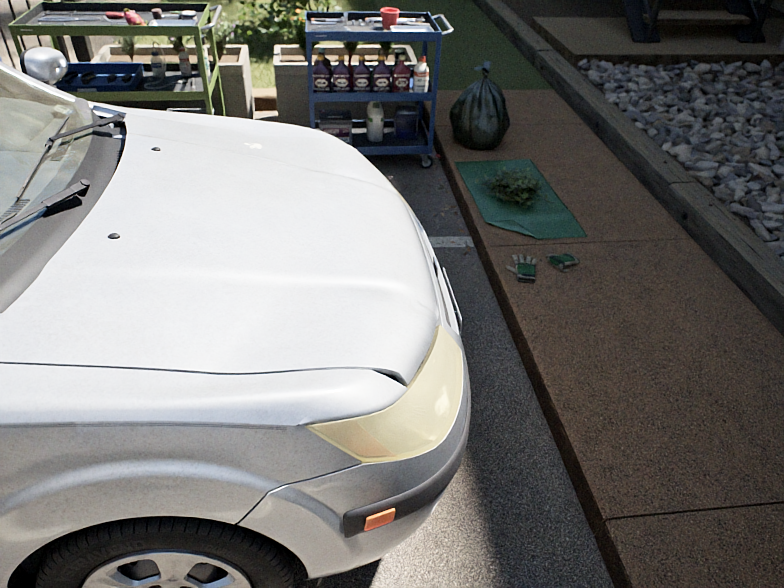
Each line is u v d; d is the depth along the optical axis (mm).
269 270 1513
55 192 1584
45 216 1501
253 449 1198
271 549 1396
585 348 2478
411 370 1391
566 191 3537
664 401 2263
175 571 1380
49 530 1192
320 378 1258
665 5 6851
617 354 2456
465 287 2937
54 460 1128
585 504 1985
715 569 1754
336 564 1461
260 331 1359
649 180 3571
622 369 2389
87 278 1352
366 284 1575
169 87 3582
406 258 1760
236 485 1214
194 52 4174
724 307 2724
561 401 2246
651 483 1977
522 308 2669
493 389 2414
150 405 1131
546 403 2299
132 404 1125
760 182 3403
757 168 3500
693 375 2376
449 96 4690
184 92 3412
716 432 2155
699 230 3121
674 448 2092
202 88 3588
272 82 4780
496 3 6552
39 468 1130
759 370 2412
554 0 6853
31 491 1145
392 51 4329
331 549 1403
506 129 3908
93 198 1692
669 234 3200
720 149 3702
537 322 2596
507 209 3341
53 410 1096
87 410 1106
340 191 1967
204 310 1361
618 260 2990
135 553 1329
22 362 1161
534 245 3071
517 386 2432
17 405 1087
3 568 1241
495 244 3066
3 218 1455
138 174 1734
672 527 1855
